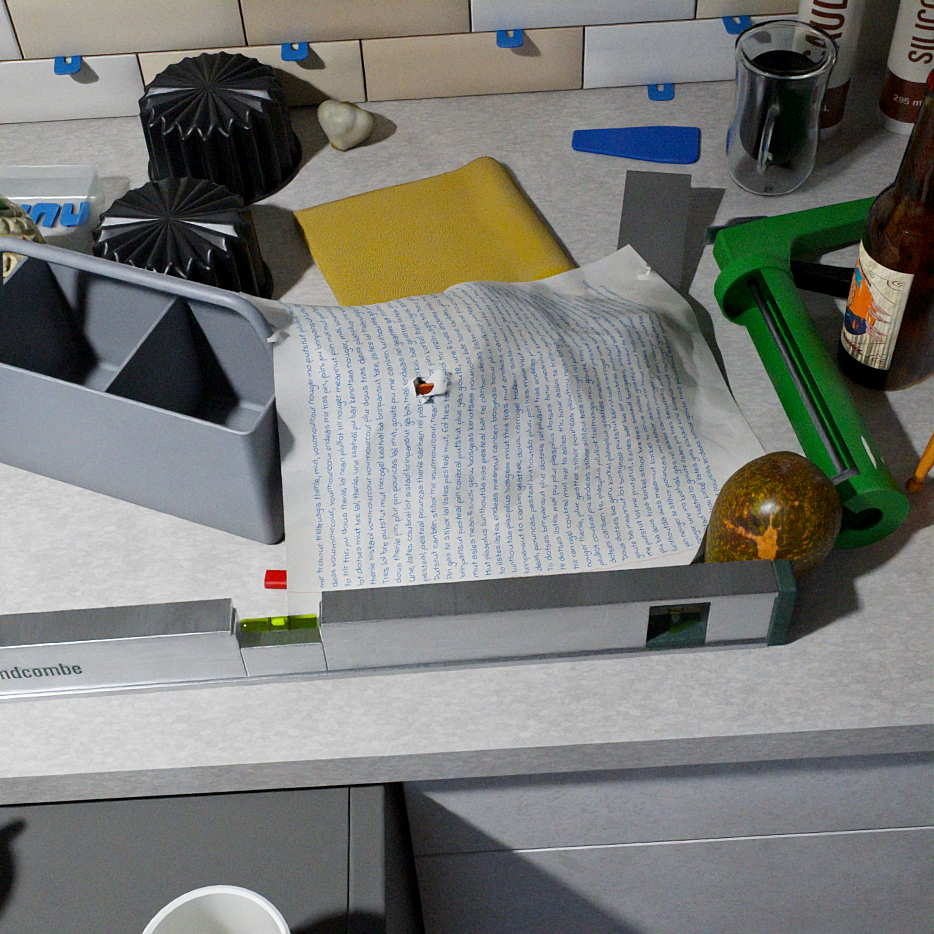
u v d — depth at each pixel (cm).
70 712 84.1
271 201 114.9
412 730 82.3
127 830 83.9
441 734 82.0
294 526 88.6
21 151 120.7
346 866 81.8
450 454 87.8
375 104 123.0
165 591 89.6
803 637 85.3
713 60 121.2
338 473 88.0
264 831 83.5
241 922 74.0
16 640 80.6
